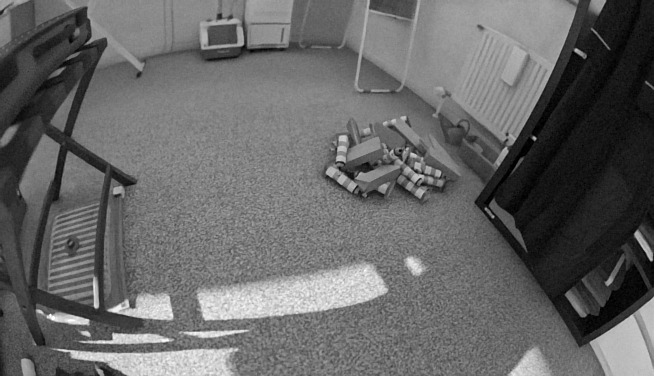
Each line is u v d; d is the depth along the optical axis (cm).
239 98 124.9
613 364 38.8
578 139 46.8
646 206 31.2
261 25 164.8
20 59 13.5
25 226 48.1
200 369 44.1
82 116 95.4
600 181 43.7
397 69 184.0
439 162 96.3
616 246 40.8
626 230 37.4
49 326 33.8
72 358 32.1
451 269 75.7
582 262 50.6
